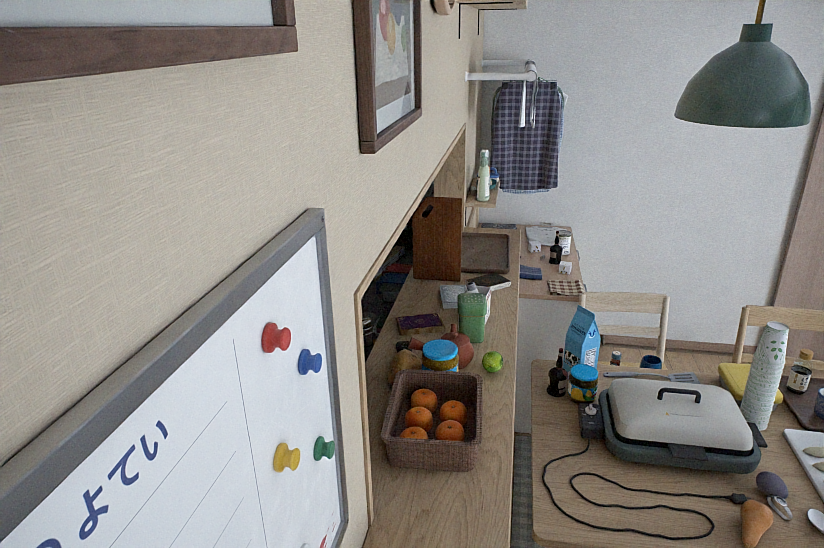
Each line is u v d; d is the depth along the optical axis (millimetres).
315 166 644
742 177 3011
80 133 298
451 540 974
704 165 3023
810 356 1776
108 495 318
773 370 1597
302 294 593
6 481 252
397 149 1065
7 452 266
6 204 258
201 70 406
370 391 1377
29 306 273
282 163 554
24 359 272
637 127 3011
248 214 490
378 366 1479
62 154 287
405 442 1098
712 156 2998
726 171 3014
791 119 1151
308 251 603
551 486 1489
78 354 306
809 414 1734
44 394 285
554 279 2591
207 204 424
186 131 392
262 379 509
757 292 3234
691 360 3327
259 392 504
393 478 1111
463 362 1433
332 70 682
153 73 354
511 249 2236
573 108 3033
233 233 466
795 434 1641
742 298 3264
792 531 1346
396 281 2163
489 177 2573
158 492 364
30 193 270
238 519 478
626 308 2372
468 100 2373
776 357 1586
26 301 271
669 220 3169
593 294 2361
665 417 1535
